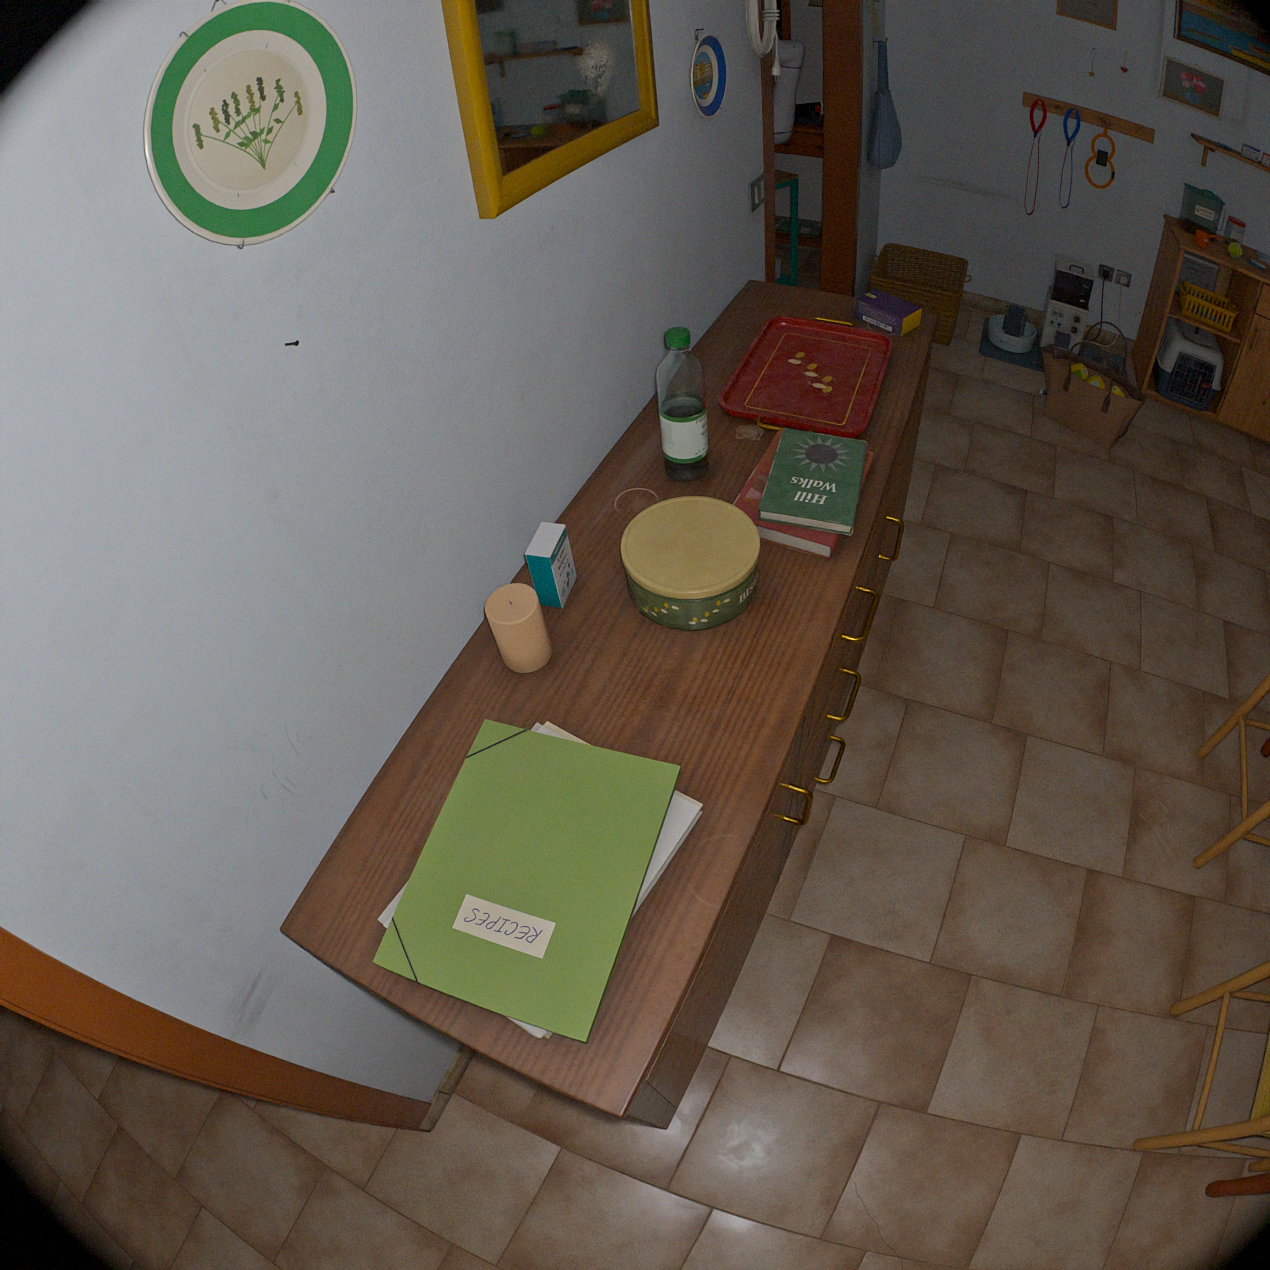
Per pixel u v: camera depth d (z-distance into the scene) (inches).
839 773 70.70
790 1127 50.20
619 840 30.43
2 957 15.64
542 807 31.58
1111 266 108.04
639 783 32.05
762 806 32.75
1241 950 52.69
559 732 34.73
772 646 38.24
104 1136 46.12
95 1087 49.56
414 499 33.28
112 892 20.91
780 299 61.94
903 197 117.57
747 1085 52.89
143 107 13.74
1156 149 86.95
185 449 20.72
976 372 113.10
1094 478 95.51
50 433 15.60
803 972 58.81
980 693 74.96
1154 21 68.95
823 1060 53.65
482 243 31.41
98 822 20.11
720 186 54.03
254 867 28.50
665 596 37.44
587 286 41.28
